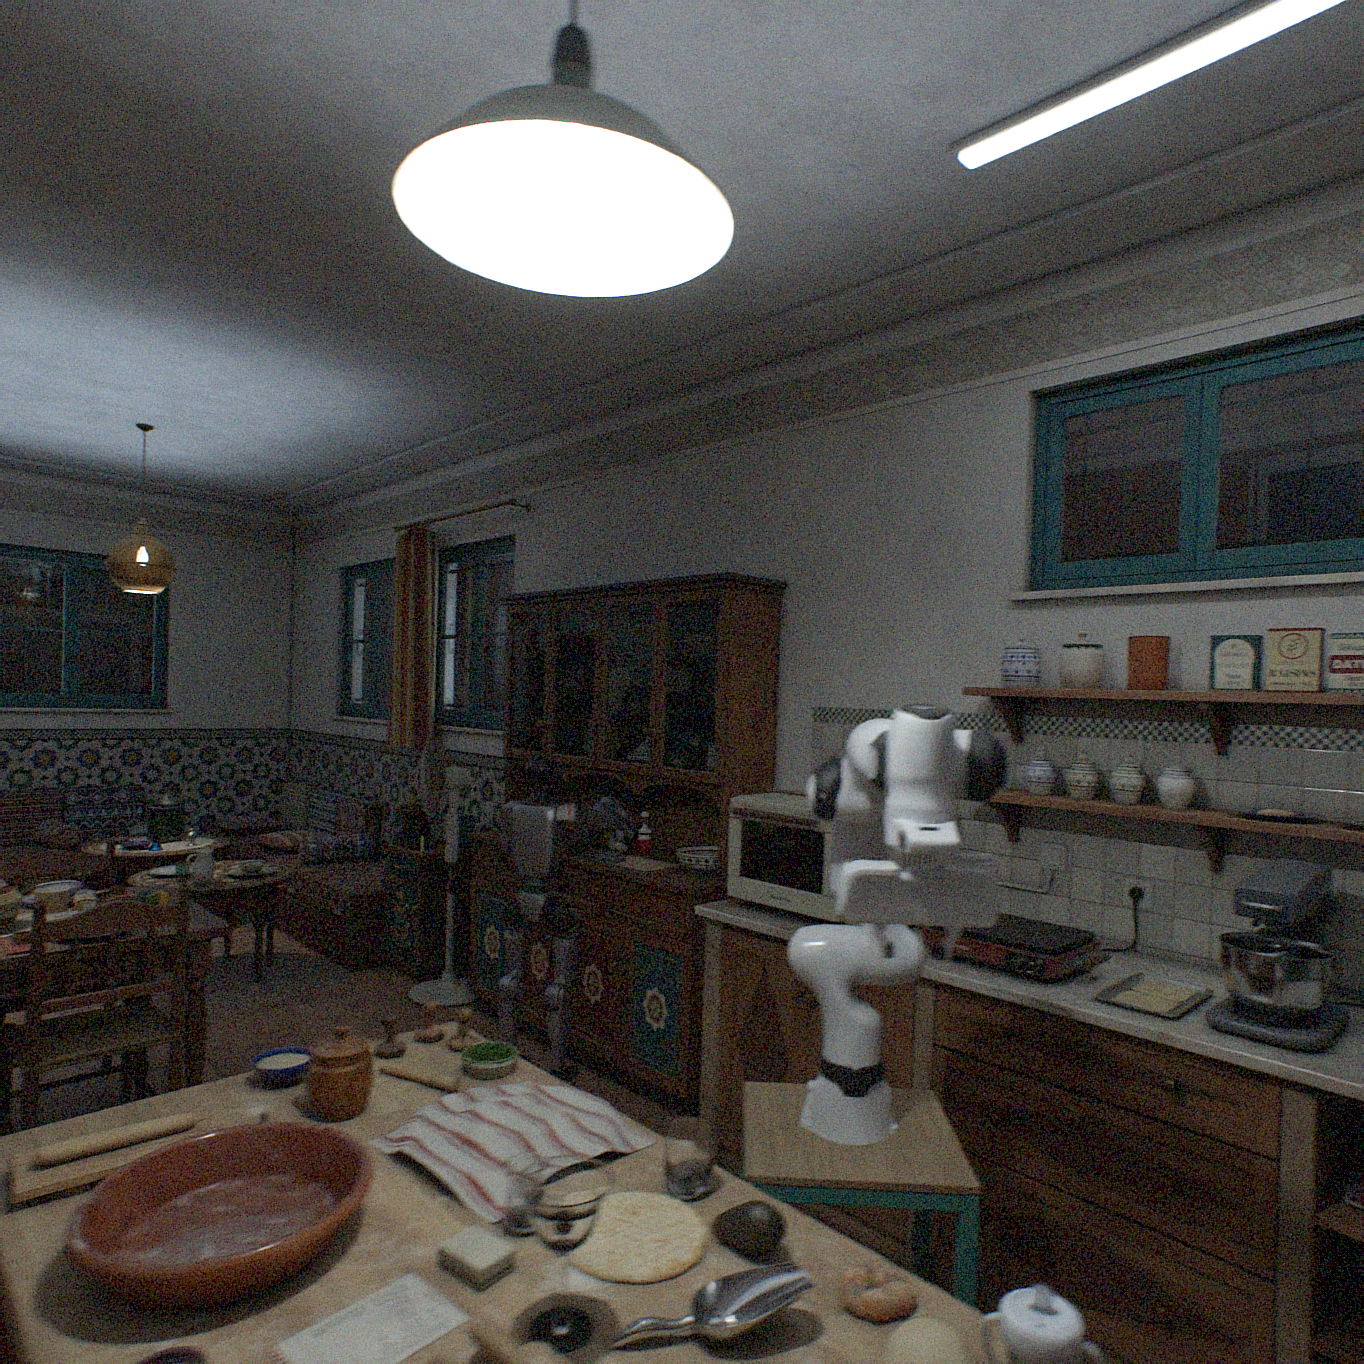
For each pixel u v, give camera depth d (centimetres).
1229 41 182.4
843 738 342.4
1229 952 201.6
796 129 221.3
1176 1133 201.5
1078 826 278.1
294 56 202.6
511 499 480.7
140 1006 313.0
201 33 197.3
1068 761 280.6
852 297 307.5
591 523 455.5
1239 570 251.8
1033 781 272.1
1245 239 247.1
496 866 424.5
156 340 374.6
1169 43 188.7
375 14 189.1
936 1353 94.0
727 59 198.0
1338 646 219.9
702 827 394.7
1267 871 208.0
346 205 263.7
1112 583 276.7
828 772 159.4
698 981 337.2
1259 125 215.3
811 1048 275.6
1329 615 232.5
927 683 317.2
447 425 483.0
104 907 274.2
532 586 492.2
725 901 313.9
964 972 238.9
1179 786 242.8
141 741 666.6
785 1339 105.1
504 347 369.8
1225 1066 194.7
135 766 664.5
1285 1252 186.6
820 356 352.5
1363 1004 221.3
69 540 631.9
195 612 689.2
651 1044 350.8
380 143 233.1
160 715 675.0
